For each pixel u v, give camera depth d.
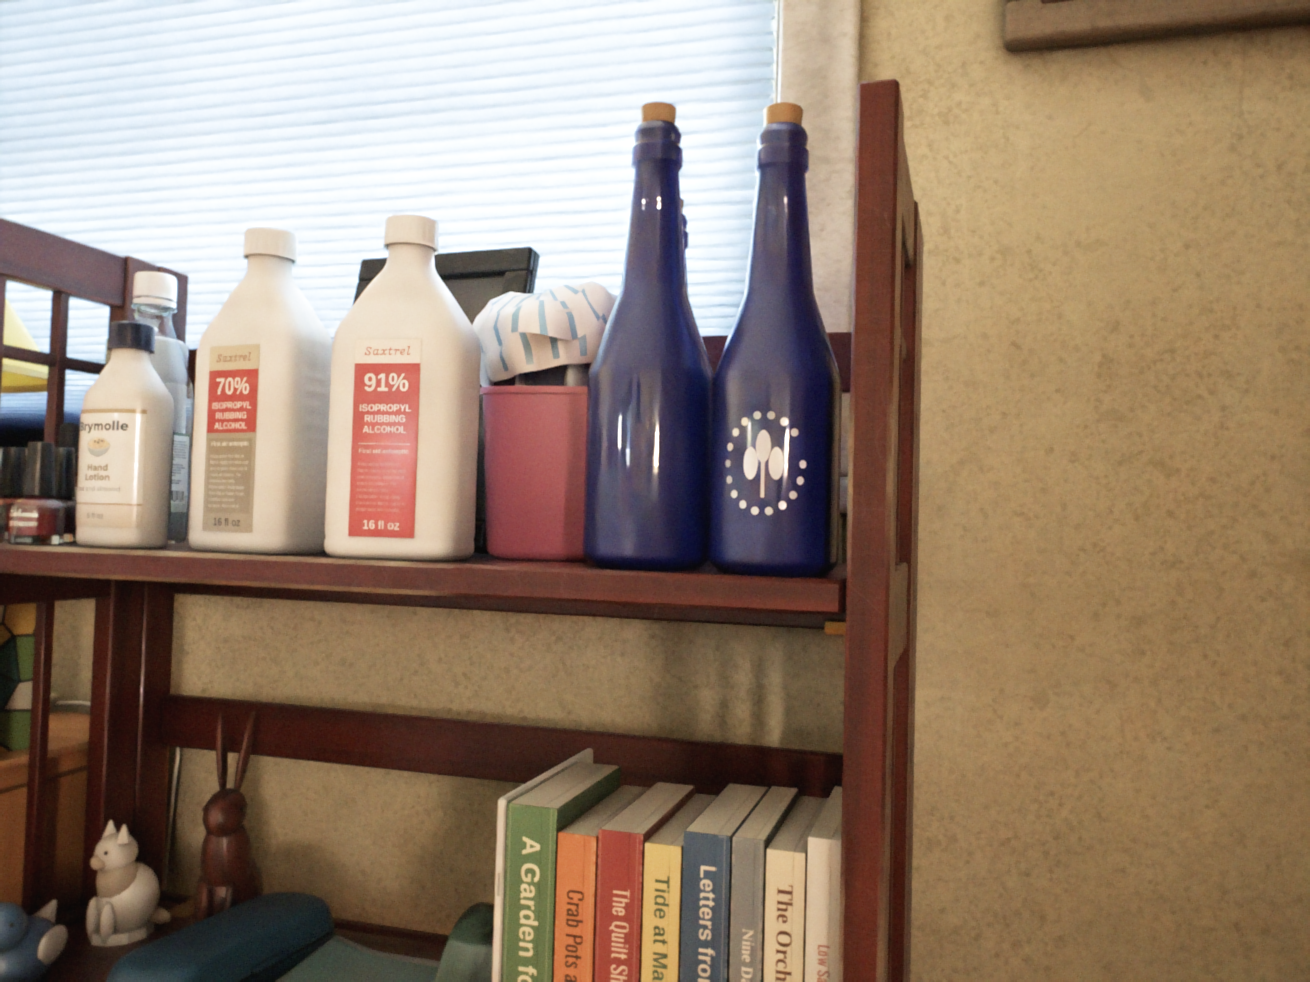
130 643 0.904
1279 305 0.779
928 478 0.845
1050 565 0.816
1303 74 0.781
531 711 0.935
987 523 0.831
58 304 0.835
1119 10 0.796
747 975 0.520
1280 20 0.773
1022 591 0.821
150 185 1.108
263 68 1.074
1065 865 0.804
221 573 0.604
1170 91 0.806
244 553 0.619
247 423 0.616
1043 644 0.815
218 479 0.624
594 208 0.964
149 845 0.929
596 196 0.966
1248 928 0.767
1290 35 0.784
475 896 0.942
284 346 0.613
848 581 0.499
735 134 0.924
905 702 0.675
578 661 0.924
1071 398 0.817
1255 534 0.777
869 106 0.505
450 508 0.581
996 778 0.821
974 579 0.832
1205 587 0.785
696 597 0.523
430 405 0.580
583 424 0.631
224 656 1.030
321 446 0.635
